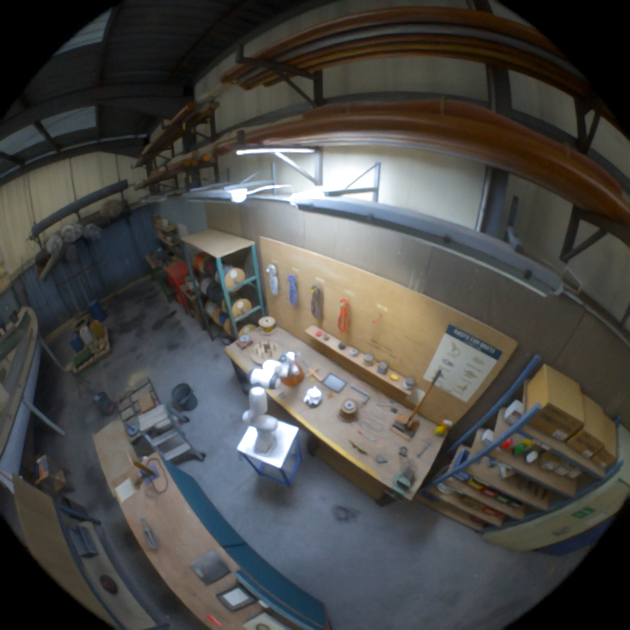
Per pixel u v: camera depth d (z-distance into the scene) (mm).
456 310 1204
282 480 2098
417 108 575
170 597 632
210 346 3779
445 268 1158
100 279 4971
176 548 826
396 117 536
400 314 1518
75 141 2263
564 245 577
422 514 1631
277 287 2442
